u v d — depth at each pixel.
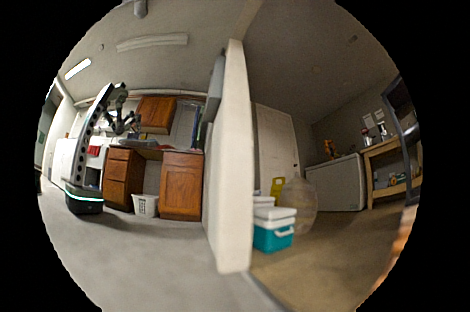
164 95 1.950
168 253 0.527
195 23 0.717
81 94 0.933
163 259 0.446
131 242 0.502
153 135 1.988
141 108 1.706
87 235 0.267
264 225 0.652
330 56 0.782
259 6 0.395
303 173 2.187
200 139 2.245
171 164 1.403
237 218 0.488
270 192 1.752
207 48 1.158
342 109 1.689
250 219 0.508
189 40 0.982
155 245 0.582
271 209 0.744
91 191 0.597
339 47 0.536
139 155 1.539
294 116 2.480
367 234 0.338
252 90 1.885
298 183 0.946
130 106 1.924
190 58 1.305
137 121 1.224
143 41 0.738
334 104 1.727
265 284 0.306
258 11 0.491
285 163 2.085
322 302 0.095
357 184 1.023
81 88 0.784
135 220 0.969
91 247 0.207
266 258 0.540
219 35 0.950
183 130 2.185
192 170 1.466
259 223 0.702
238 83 0.674
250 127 0.617
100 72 0.835
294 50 0.952
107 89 0.702
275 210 0.693
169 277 0.311
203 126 2.322
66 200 0.308
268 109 2.268
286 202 0.936
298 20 0.461
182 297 0.210
